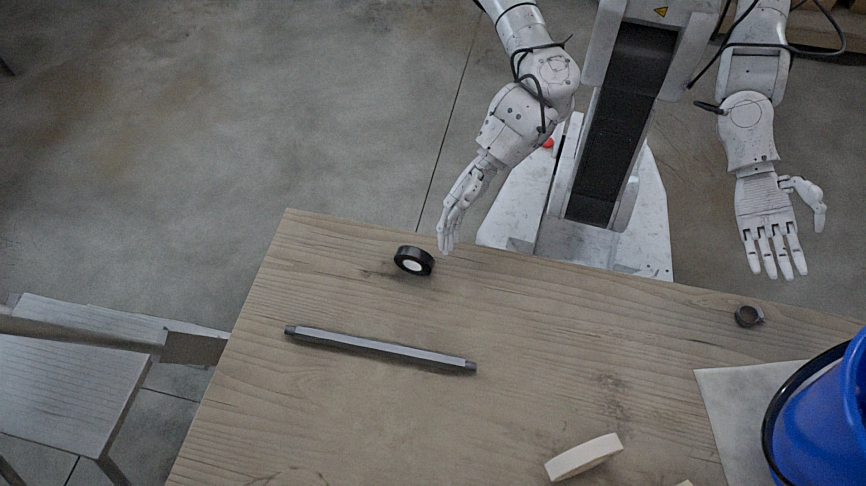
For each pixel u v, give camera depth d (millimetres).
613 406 937
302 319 1027
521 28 990
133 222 2170
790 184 899
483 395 951
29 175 2295
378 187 2223
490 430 923
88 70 2587
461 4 2748
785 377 952
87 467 1731
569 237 1744
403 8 2744
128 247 2115
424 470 895
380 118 2399
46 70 2594
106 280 2049
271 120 2409
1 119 2451
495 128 952
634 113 1216
